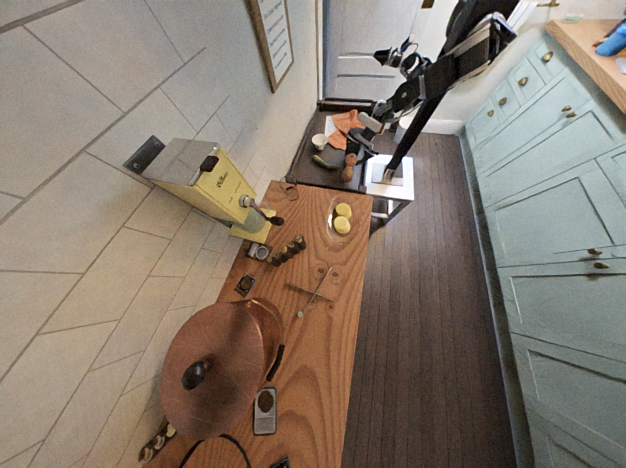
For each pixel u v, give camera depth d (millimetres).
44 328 166
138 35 186
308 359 370
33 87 132
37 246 151
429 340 1062
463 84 1436
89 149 170
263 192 580
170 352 255
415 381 982
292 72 614
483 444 847
